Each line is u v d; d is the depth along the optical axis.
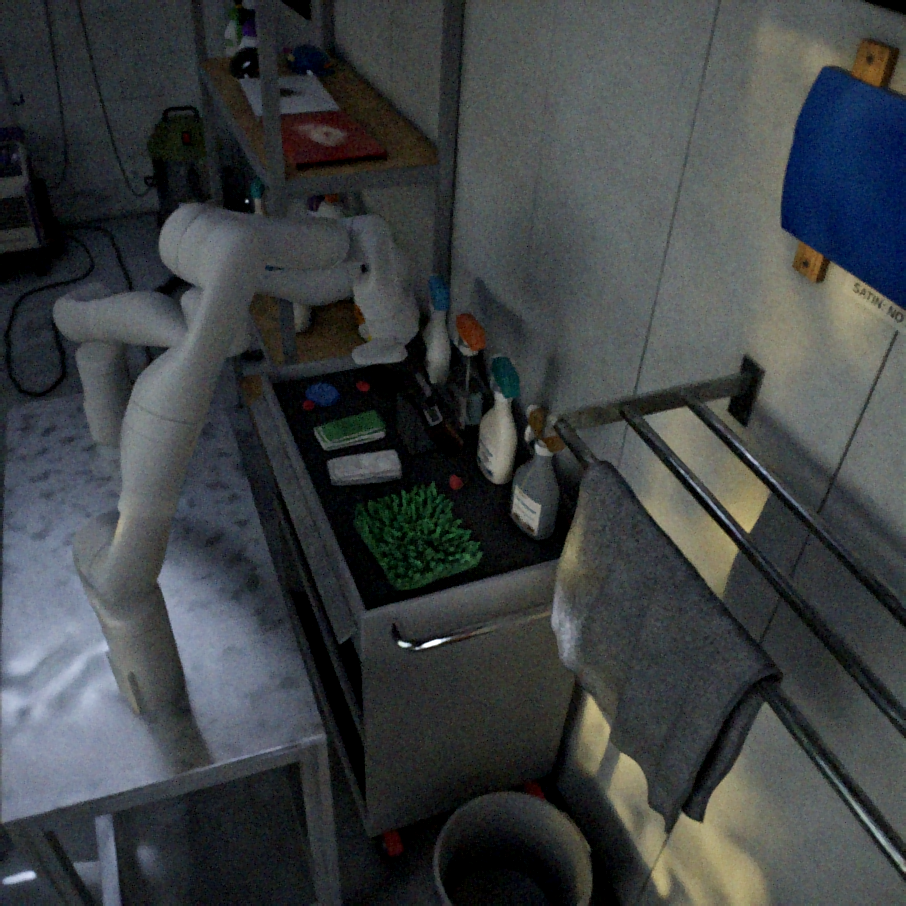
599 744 1.751
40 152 4.017
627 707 0.921
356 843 1.906
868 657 0.981
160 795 1.186
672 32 1.073
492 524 1.537
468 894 1.821
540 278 1.570
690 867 1.488
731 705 0.748
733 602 1.215
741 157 1.009
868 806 0.627
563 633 1.040
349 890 1.822
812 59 0.873
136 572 1.058
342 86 2.214
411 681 1.481
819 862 1.138
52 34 3.725
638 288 1.278
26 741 1.193
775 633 1.138
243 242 0.926
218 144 3.940
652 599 0.833
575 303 1.468
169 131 3.811
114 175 4.222
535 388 1.689
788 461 1.047
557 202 1.450
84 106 3.968
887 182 0.773
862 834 1.046
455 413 1.642
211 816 1.936
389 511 1.512
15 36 3.672
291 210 3.522
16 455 1.673
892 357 0.863
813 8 0.855
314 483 1.599
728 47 0.985
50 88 3.861
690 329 1.179
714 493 1.206
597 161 1.306
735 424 1.130
